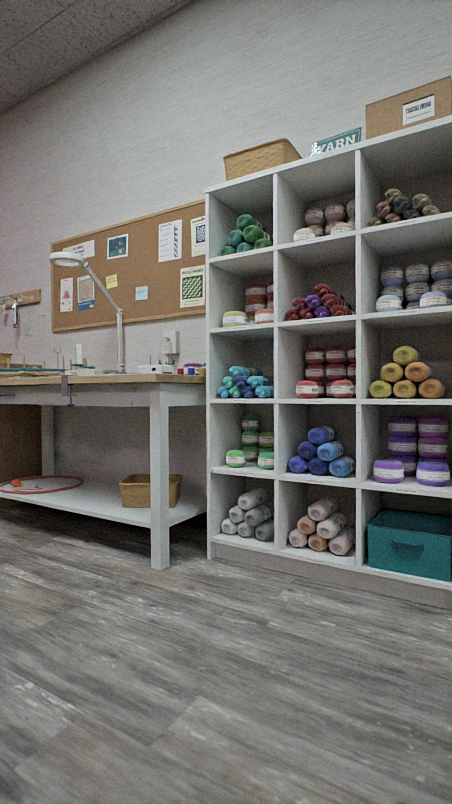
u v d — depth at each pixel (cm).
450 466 167.6
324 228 192.2
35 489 243.4
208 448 187.3
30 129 304.4
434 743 87.9
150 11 236.3
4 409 274.4
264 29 208.9
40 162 299.0
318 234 183.9
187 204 231.8
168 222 239.1
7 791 77.5
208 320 186.3
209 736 90.4
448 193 166.4
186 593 156.1
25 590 158.6
